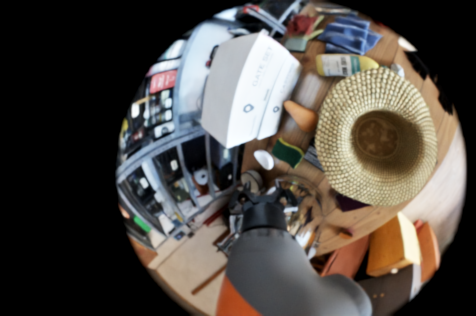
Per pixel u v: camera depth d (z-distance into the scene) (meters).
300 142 0.380
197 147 0.697
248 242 0.098
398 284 0.296
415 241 0.581
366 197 0.261
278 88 0.241
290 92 0.301
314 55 0.214
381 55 0.119
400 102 0.127
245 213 0.163
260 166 0.519
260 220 0.141
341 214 0.435
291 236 0.135
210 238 1.708
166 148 0.418
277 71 0.194
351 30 0.093
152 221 0.428
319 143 0.271
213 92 0.178
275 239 0.106
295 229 0.270
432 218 0.619
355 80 0.154
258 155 0.454
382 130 0.239
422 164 0.146
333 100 0.202
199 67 0.438
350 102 0.186
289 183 0.397
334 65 0.174
